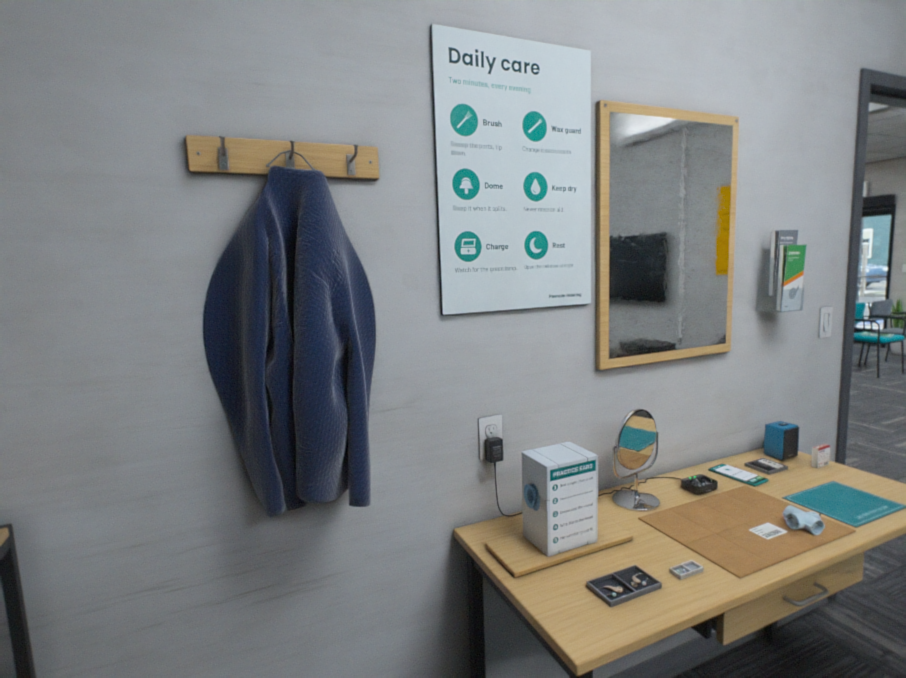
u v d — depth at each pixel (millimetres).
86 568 1023
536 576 1133
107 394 1007
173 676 1111
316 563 1216
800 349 1886
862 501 1414
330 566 1231
